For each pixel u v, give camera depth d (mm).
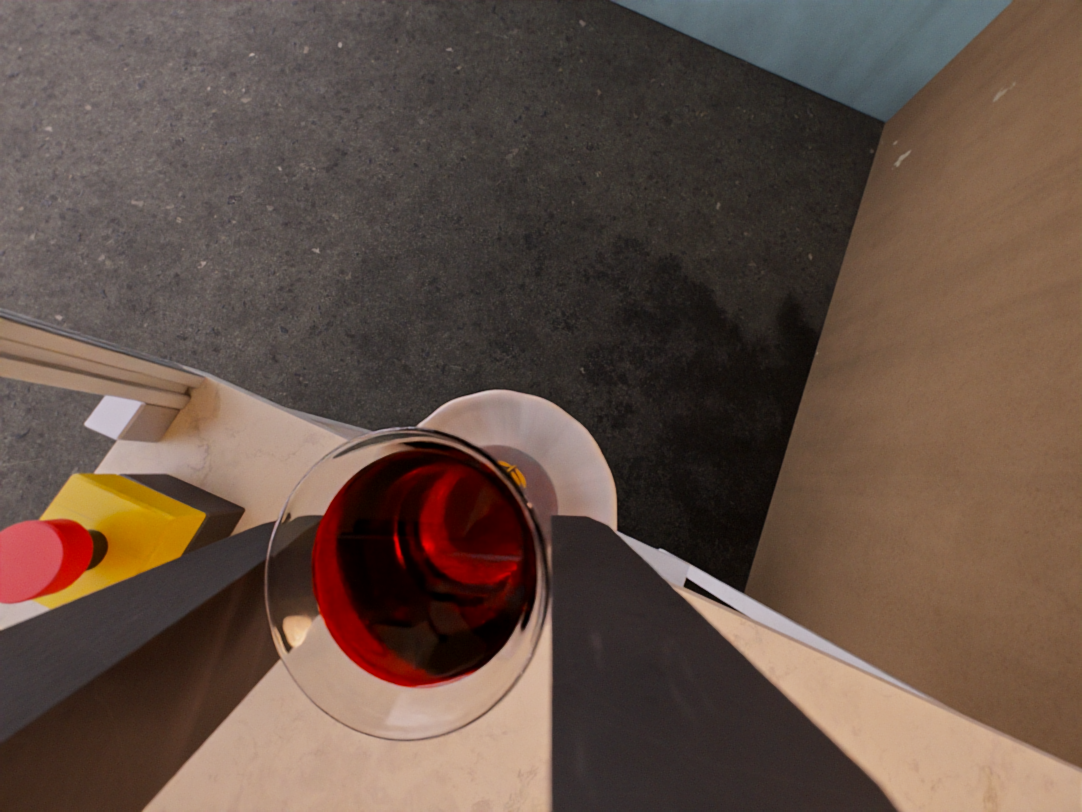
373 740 233
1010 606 579
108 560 193
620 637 51
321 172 1301
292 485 258
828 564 908
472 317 1243
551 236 1326
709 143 1461
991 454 688
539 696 245
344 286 1228
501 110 1412
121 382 218
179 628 55
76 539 177
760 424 1252
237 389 275
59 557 170
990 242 872
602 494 138
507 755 237
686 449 1214
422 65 1422
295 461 261
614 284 1309
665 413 1232
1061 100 862
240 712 230
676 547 1151
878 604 761
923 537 735
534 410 145
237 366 1150
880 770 253
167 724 53
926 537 730
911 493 793
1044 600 549
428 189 1322
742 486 1205
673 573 915
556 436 148
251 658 68
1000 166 937
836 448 1040
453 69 1430
